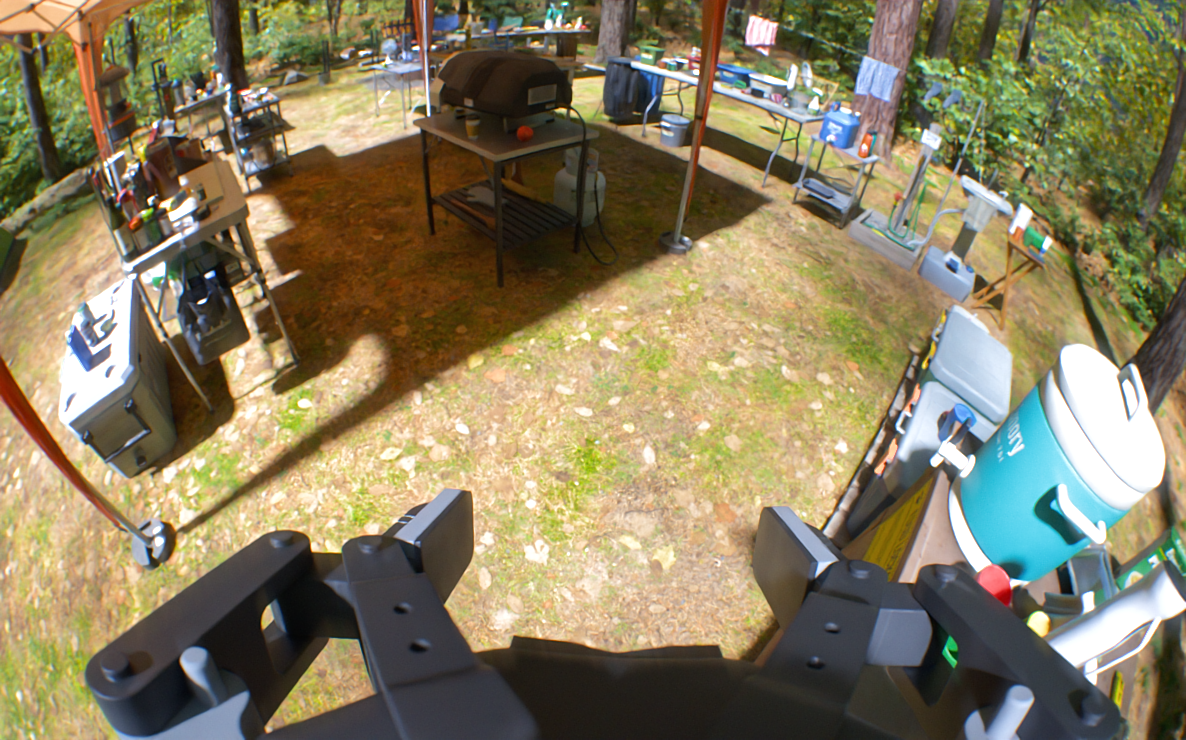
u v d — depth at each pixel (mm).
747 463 1707
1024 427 479
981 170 5695
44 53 4689
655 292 2413
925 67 5829
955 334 1700
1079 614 305
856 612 56
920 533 593
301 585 69
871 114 5025
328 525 1328
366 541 78
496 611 1233
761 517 120
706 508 1555
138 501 1171
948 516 615
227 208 1228
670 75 3662
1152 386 1838
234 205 1243
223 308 1288
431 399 1767
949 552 567
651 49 3670
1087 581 466
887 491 1170
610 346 2085
